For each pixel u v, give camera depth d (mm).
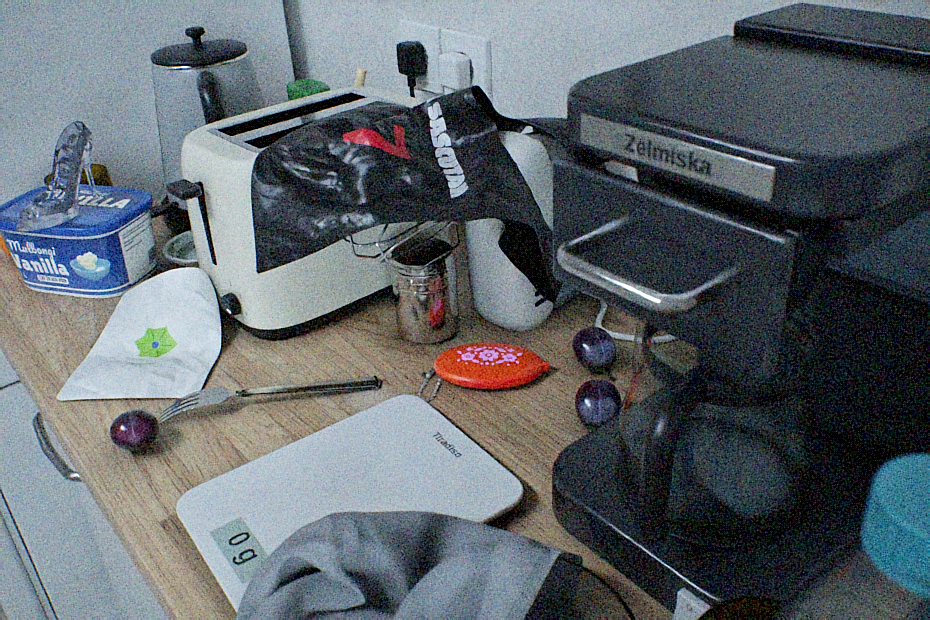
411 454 668
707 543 533
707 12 733
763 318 399
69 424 755
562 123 812
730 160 391
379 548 536
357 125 819
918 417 556
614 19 817
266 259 740
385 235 887
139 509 655
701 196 428
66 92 1115
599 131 450
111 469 698
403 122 782
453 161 782
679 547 535
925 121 396
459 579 500
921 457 253
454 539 584
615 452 616
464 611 494
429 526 579
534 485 656
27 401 1234
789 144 379
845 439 610
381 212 697
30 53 1071
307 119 868
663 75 486
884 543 240
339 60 1252
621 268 463
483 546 518
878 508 242
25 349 870
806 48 521
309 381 794
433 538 580
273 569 519
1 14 1036
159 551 616
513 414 734
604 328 831
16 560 1318
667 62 510
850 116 407
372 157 739
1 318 930
